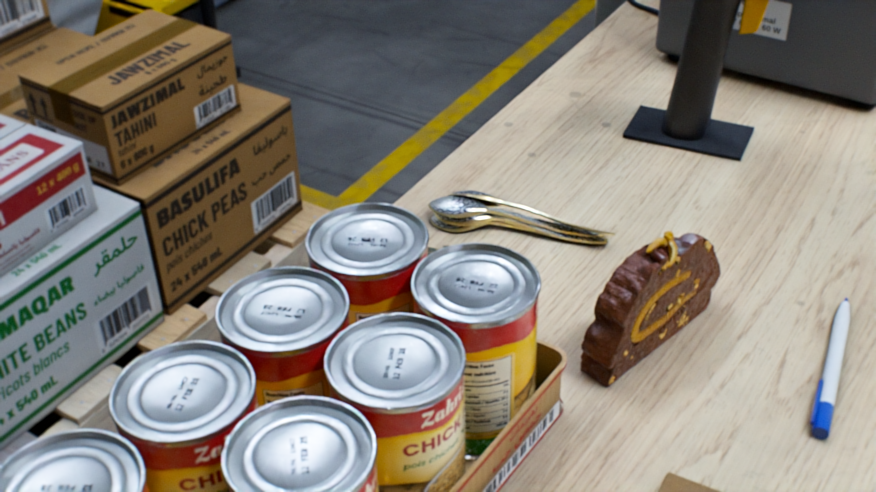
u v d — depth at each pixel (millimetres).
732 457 684
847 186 915
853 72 991
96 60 1898
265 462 542
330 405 571
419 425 576
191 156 1931
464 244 674
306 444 551
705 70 928
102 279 1801
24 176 1660
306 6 3331
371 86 2931
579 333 778
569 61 1099
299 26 3224
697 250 743
